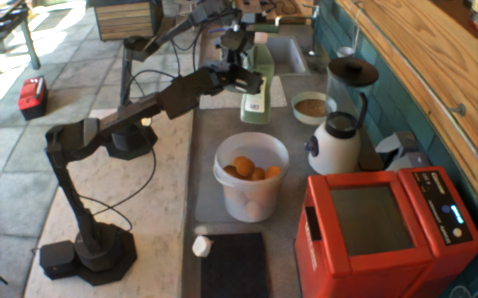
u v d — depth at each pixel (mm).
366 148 1227
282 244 932
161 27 4338
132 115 675
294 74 1608
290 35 1952
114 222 1042
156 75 3398
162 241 996
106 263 886
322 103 1353
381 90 1149
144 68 3511
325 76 1604
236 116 1363
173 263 942
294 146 1233
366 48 1249
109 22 3854
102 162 1242
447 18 507
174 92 684
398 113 1031
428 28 829
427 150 868
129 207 1088
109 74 3434
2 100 3135
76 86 3275
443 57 776
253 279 847
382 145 953
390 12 1042
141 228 1029
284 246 927
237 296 812
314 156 1098
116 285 880
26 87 2882
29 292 830
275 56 2004
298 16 1624
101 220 1045
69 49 3951
